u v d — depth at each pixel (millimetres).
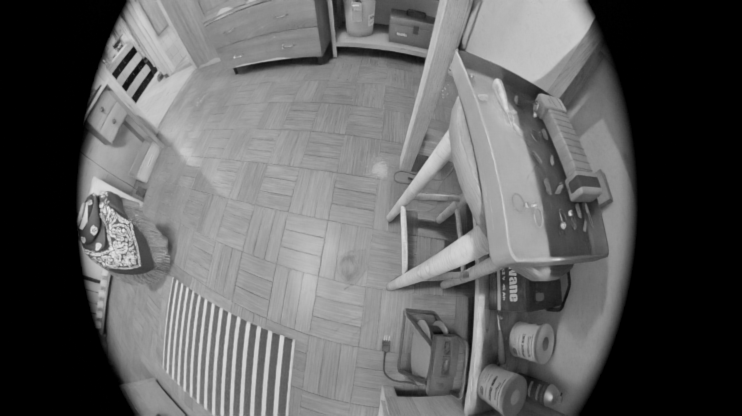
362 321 628
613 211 157
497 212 118
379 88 1068
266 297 656
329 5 881
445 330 458
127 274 407
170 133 1076
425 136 673
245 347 570
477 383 348
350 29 1094
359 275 690
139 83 1564
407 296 655
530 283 288
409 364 561
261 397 499
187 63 1635
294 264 706
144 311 557
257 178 854
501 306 370
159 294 612
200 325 583
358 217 773
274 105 1047
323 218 774
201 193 836
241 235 749
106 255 289
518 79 189
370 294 663
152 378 399
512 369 344
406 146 706
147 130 805
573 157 127
